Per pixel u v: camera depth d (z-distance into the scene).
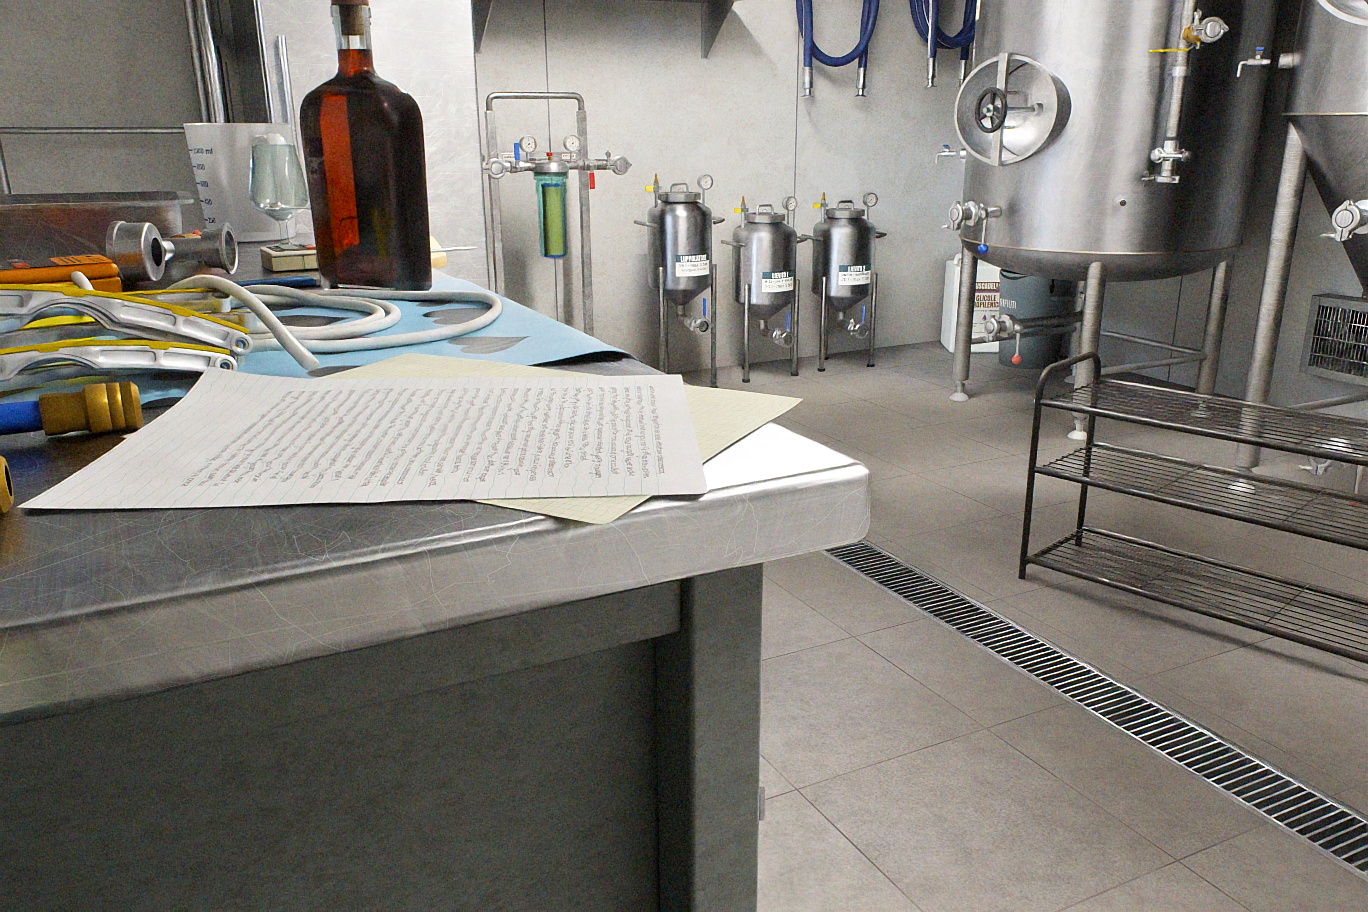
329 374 0.669
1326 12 2.646
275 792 0.478
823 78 4.581
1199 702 2.034
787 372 4.618
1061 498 3.099
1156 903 1.524
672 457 0.503
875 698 2.049
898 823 1.691
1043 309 4.547
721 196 4.508
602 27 4.095
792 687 2.089
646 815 0.576
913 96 4.810
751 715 0.535
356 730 0.487
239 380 0.636
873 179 4.830
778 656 2.208
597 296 4.373
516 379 0.652
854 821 1.696
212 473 0.486
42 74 3.352
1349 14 2.550
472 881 0.537
